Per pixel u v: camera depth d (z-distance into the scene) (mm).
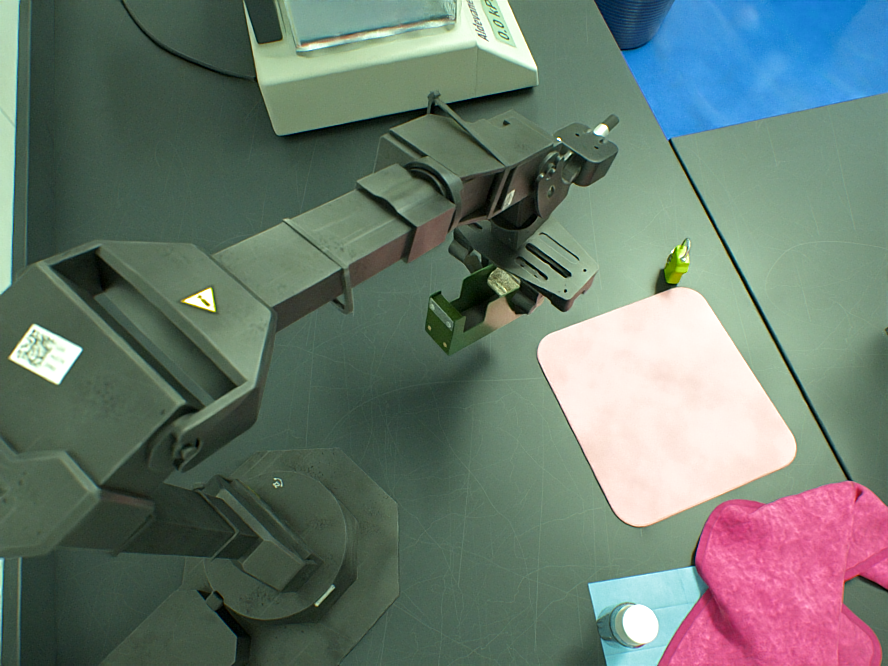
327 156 849
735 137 861
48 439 226
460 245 581
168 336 268
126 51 932
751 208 812
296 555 477
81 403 230
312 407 701
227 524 419
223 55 928
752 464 671
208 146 856
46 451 223
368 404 702
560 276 521
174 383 248
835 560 613
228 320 263
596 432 686
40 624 583
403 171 370
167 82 905
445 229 370
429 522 648
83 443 225
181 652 550
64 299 245
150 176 835
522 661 595
